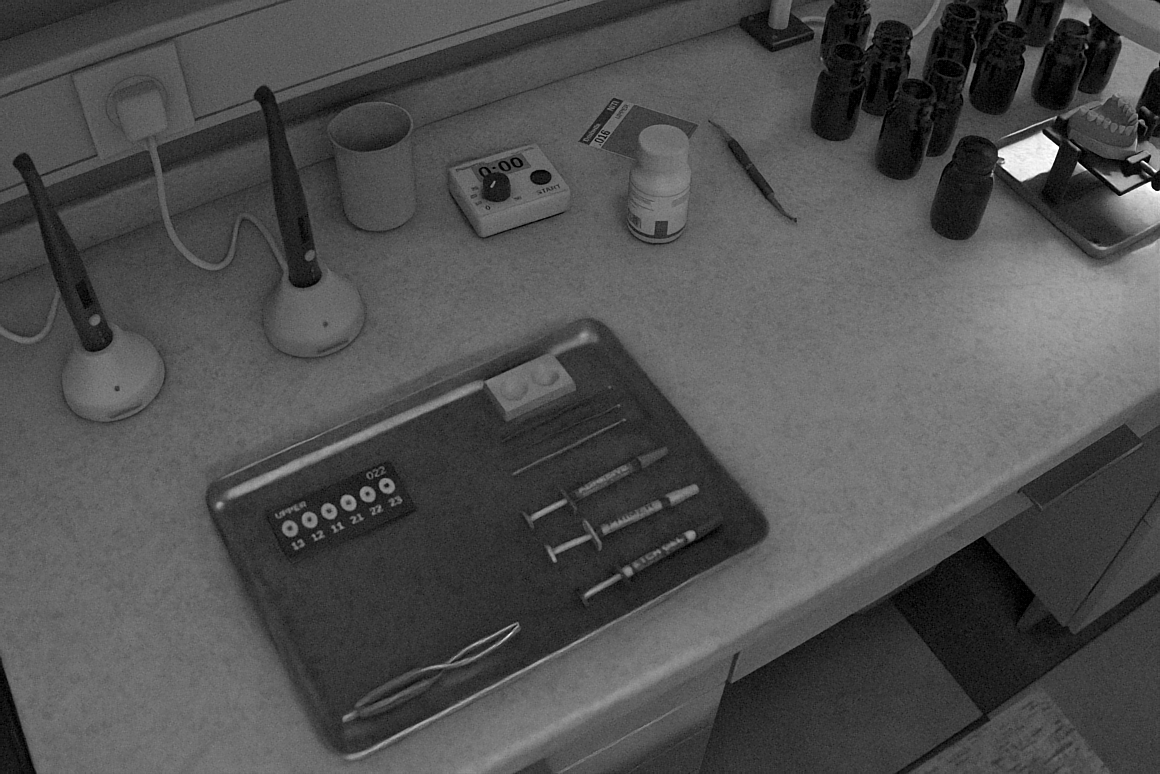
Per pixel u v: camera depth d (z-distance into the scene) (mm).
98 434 883
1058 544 1609
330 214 1044
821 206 1055
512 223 1018
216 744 724
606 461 867
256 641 772
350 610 785
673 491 839
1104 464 977
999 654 1747
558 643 771
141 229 1033
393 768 717
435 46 1003
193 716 736
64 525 829
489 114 1138
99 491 849
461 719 739
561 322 960
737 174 1082
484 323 958
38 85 830
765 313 968
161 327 955
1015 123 1144
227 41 893
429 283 988
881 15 1267
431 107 1112
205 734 728
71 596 791
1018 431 889
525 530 828
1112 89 1190
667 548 807
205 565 810
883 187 1073
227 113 940
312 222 1037
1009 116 1151
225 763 716
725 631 780
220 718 736
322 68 958
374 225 1016
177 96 893
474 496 846
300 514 829
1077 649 1750
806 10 1269
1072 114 1052
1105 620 1781
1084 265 1011
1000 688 1710
